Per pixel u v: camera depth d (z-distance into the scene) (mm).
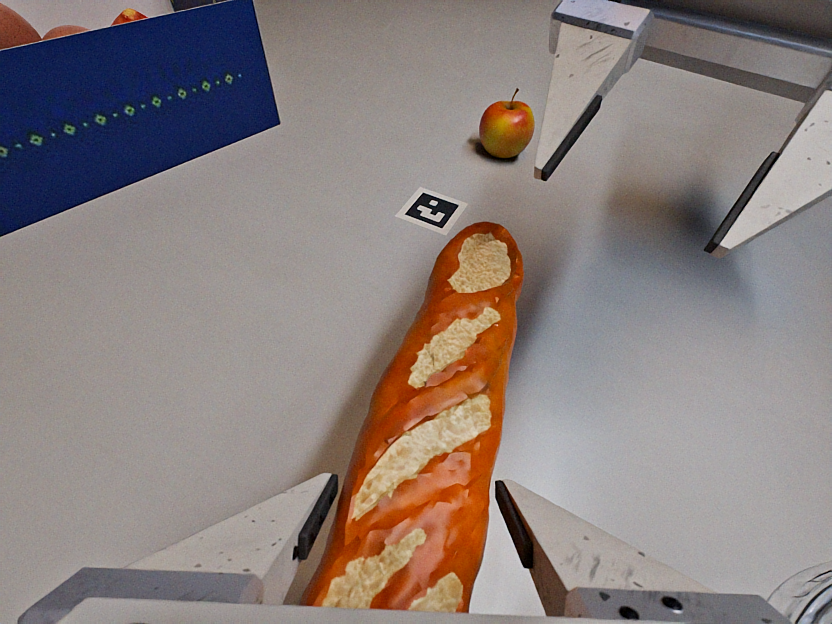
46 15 425
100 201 383
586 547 77
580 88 127
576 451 256
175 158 417
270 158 439
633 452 257
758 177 106
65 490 229
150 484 233
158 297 316
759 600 60
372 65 596
